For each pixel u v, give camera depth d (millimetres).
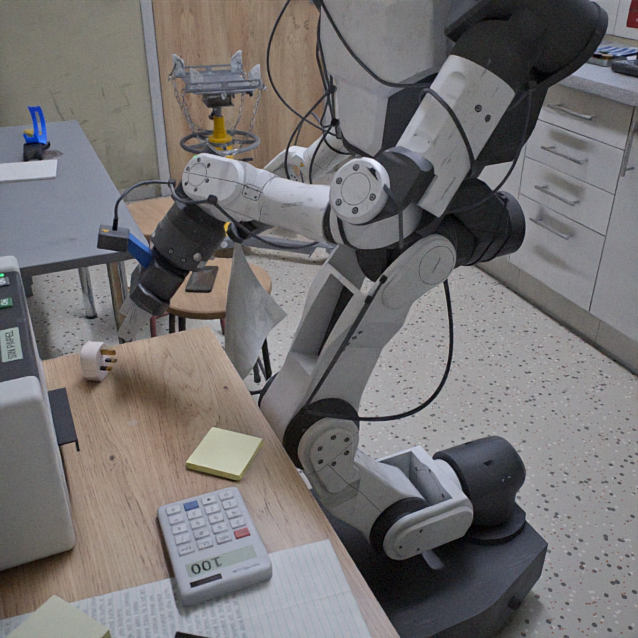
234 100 3786
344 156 1438
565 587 1641
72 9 3270
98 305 2792
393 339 2585
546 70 834
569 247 2485
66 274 3027
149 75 3531
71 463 925
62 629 671
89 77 3433
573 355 2500
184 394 1059
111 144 3621
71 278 2995
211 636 706
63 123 2389
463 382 2352
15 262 949
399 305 1108
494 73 780
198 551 777
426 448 2062
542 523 1812
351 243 868
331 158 1442
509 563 1487
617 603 1603
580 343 2569
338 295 1214
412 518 1373
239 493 863
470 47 786
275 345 2544
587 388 2327
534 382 2355
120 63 3463
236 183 923
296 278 3008
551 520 1821
